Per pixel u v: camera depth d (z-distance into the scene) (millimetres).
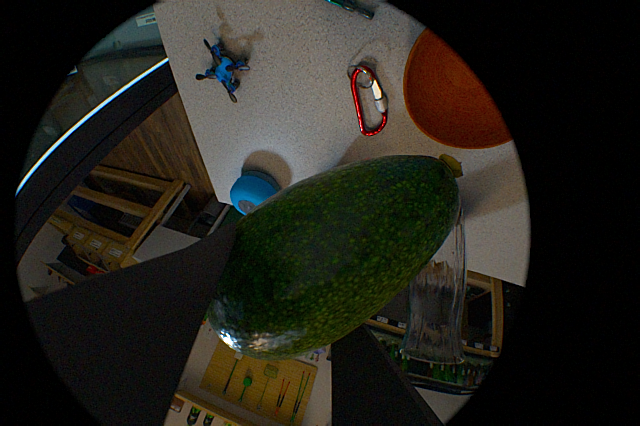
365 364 86
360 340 93
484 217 282
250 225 81
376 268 65
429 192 65
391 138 250
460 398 1514
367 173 72
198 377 1761
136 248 1803
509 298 1533
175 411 1527
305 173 343
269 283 70
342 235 65
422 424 59
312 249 67
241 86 261
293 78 233
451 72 165
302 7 173
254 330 74
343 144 280
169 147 1805
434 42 144
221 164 394
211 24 208
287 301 68
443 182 66
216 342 1909
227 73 237
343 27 177
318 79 225
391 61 186
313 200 72
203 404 1557
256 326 73
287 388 1648
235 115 300
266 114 283
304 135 290
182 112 1453
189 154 1795
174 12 203
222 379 1736
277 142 314
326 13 172
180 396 1522
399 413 67
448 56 154
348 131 263
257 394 1670
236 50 226
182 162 1915
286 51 212
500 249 313
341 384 89
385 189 67
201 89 281
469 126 178
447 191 66
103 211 2150
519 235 274
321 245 66
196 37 225
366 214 66
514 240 286
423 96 179
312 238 67
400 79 196
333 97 236
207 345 1897
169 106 1442
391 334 1432
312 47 201
